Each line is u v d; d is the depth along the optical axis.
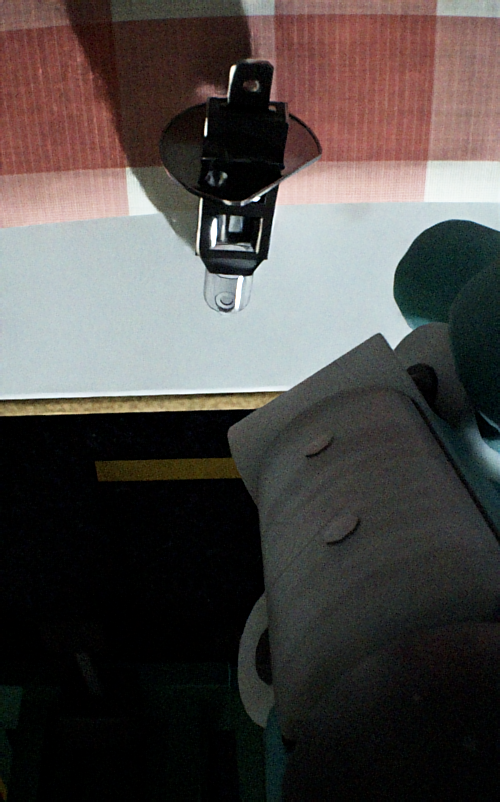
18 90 0.142
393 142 0.150
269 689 0.089
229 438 0.075
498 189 0.156
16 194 0.154
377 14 0.136
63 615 1.597
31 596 1.564
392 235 0.163
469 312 0.076
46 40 0.137
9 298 0.168
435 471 0.053
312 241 0.163
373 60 0.141
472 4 0.135
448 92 0.145
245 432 0.074
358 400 0.065
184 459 1.374
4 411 0.186
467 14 0.136
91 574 1.530
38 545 1.484
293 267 0.166
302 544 0.051
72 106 0.144
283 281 0.168
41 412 0.186
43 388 0.181
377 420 0.061
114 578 1.537
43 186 0.153
